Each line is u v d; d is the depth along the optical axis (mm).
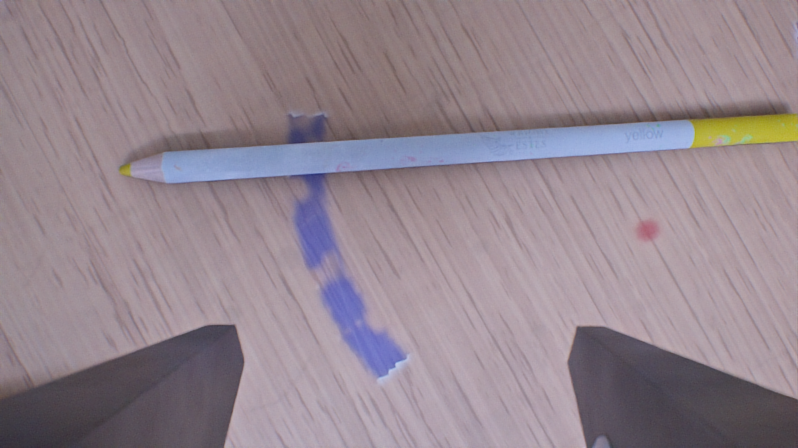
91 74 180
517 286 188
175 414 88
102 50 181
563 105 196
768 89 204
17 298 172
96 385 79
